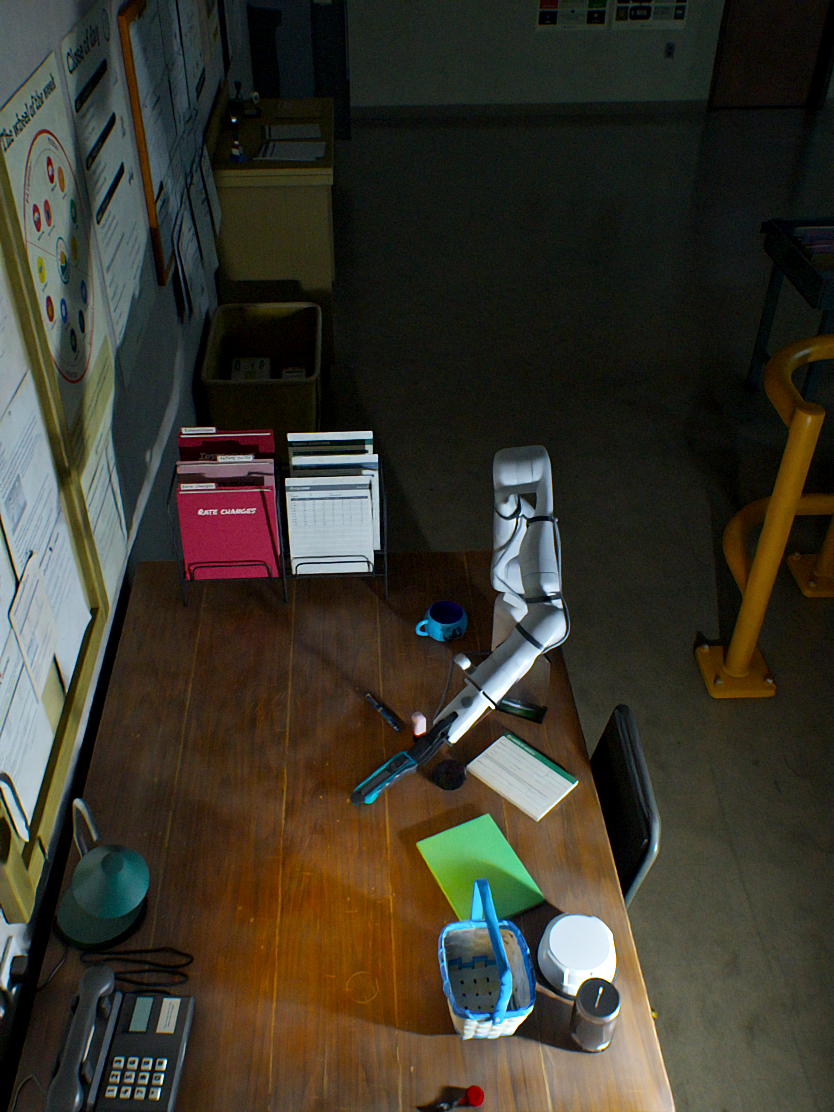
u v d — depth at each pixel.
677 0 8.407
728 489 4.503
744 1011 2.668
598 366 5.382
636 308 5.920
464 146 8.252
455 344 5.585
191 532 2.650
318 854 2.135
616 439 4.827
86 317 2.536
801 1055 2.579
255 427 4.255
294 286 4.968
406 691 2.497
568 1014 1.866
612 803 2.329
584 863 2.114
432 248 6.625
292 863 2.119
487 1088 1.765
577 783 2.272
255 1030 1.847
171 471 3.628
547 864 2.113
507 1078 1.778
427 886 2.075
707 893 2.940
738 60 8.809
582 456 4.715
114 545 2.741
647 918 2.879
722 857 3.033
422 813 2.215
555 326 5.747
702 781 3.253
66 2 2.459
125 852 1.728
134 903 1.710
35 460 2.043
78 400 2.438
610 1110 1.735
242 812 2.220
